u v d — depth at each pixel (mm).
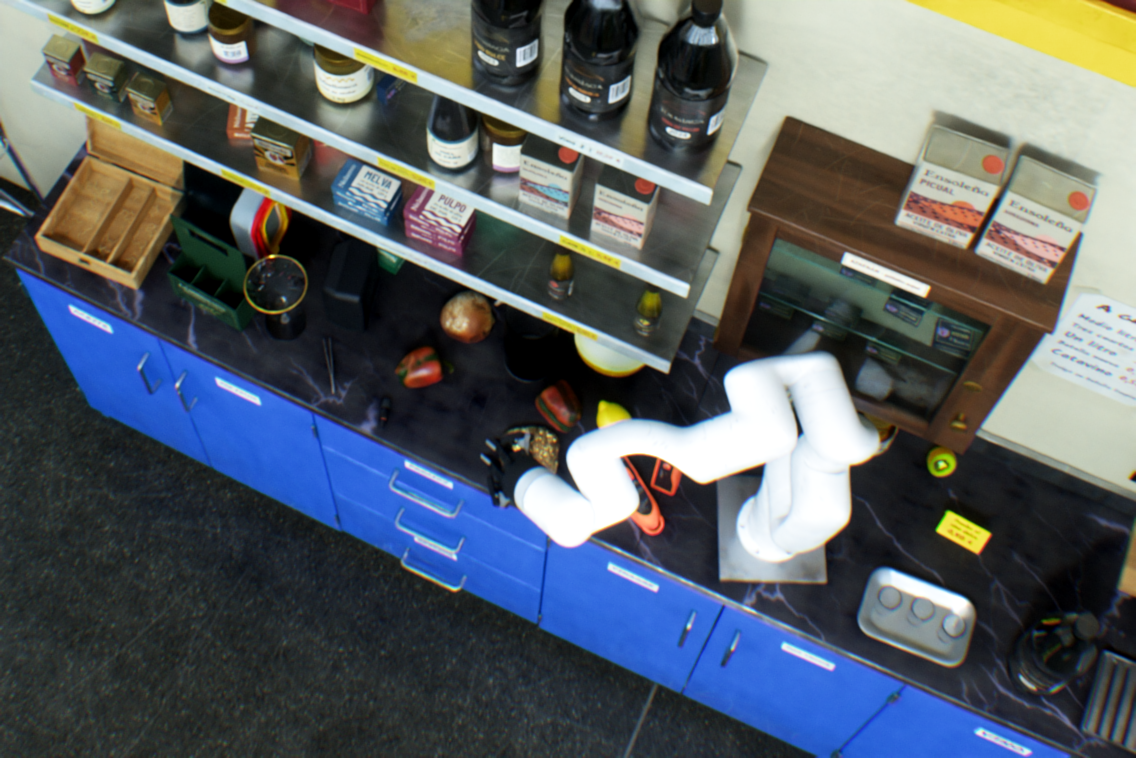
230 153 2911
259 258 3107
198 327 3075
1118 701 2672
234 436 3403
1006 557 2828
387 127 2599
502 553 3181
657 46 2335
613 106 2227
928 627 2751
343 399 2995
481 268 2784
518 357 2941
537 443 2912
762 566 2801
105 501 3771
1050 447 2843
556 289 2713
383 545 3551
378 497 3265
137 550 3703
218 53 2645
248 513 3761
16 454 3833
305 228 3204
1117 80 1996
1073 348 2555
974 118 2222
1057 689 2641
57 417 3891
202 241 3183
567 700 3520
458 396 3002
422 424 2969
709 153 2231
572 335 3077
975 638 2743
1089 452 2794
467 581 3470
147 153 3188
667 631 3101
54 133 3852
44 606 3620
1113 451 2754
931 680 2701
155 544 3713
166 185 3195
